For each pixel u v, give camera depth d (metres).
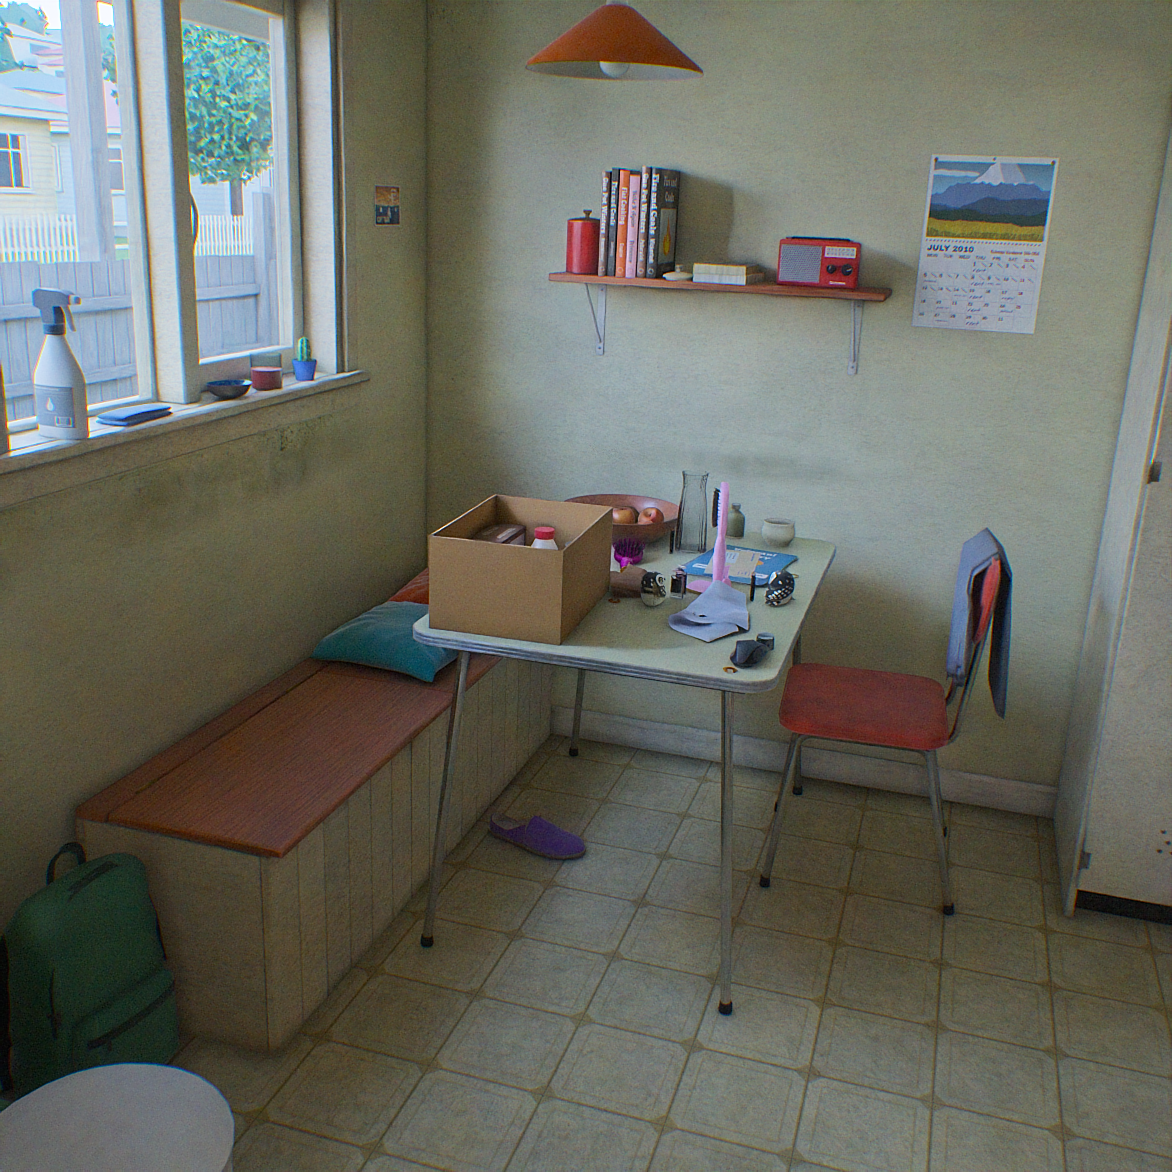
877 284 3.144
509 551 2.374
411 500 3.595
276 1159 2.071
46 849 2.257
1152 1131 2.222
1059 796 3.298
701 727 3.633
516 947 2.687
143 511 2.404
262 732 2.641
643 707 3.672
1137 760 2.729
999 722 3.361
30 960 2.017
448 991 2.528
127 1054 2.124
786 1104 2.249
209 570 2.647
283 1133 2.128
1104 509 3.129
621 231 3.093
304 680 2.938
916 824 3.308
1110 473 3.101
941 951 2.740
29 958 2.016
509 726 3.376
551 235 3.364
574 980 2.581
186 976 2.324
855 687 3.037
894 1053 2.399
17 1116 1.419
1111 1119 2.247
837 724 2.826
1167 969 2.709
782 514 3.384
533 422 3.529
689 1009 2.504
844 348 3.212
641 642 2.440
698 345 3.325
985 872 3.079
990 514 3.217
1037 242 3.004
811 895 2.942
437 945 2.682
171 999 2.222
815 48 3.036
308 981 2.398
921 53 2.969
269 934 2.234
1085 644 3.168
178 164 2.420
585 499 3.307
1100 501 3.126
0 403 2.012
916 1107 2.256
